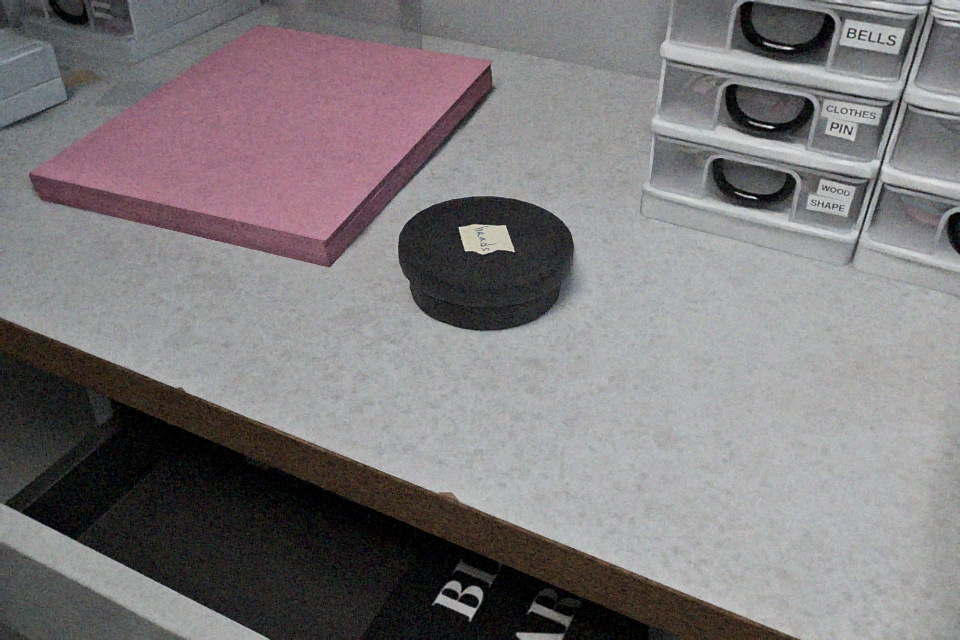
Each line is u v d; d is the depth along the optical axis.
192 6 0.757
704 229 0.525
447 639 0.425
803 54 0.449
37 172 0.537
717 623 0.327
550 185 0.569
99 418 0.538
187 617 0.376
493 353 0.436
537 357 0.434
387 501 0.382
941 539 0.349
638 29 0.694
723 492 0.367
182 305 0.465
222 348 0.437
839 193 0.477
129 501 0.520
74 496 0.487
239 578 0.478
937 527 0.354
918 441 0.391
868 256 0.488
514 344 0.442
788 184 0.490
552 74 0.712
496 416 0.401
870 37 0.429
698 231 0.527
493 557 0.369
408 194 0.559
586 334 0.449
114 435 0.501
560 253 0.452
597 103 0.669
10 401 0.936
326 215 0.499
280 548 0.494
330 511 0.511
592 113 0.655
